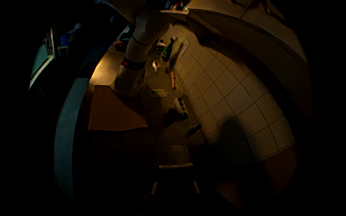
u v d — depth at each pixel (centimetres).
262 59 20.4
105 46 210.5
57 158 41.7
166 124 43.8
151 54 84.3
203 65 53.0
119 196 17.1
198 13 25.9
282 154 14.1
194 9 23.4
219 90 43.2
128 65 37.8
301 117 10.2
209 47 48.2
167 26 25.5
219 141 40.5
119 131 31.4
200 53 55.1
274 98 20.6
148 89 52.7
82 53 151.8
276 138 17.9
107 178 12.7
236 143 32.6
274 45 8.1
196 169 34.9
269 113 21.9
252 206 13.8
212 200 7.1
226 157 35.3
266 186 14.3
